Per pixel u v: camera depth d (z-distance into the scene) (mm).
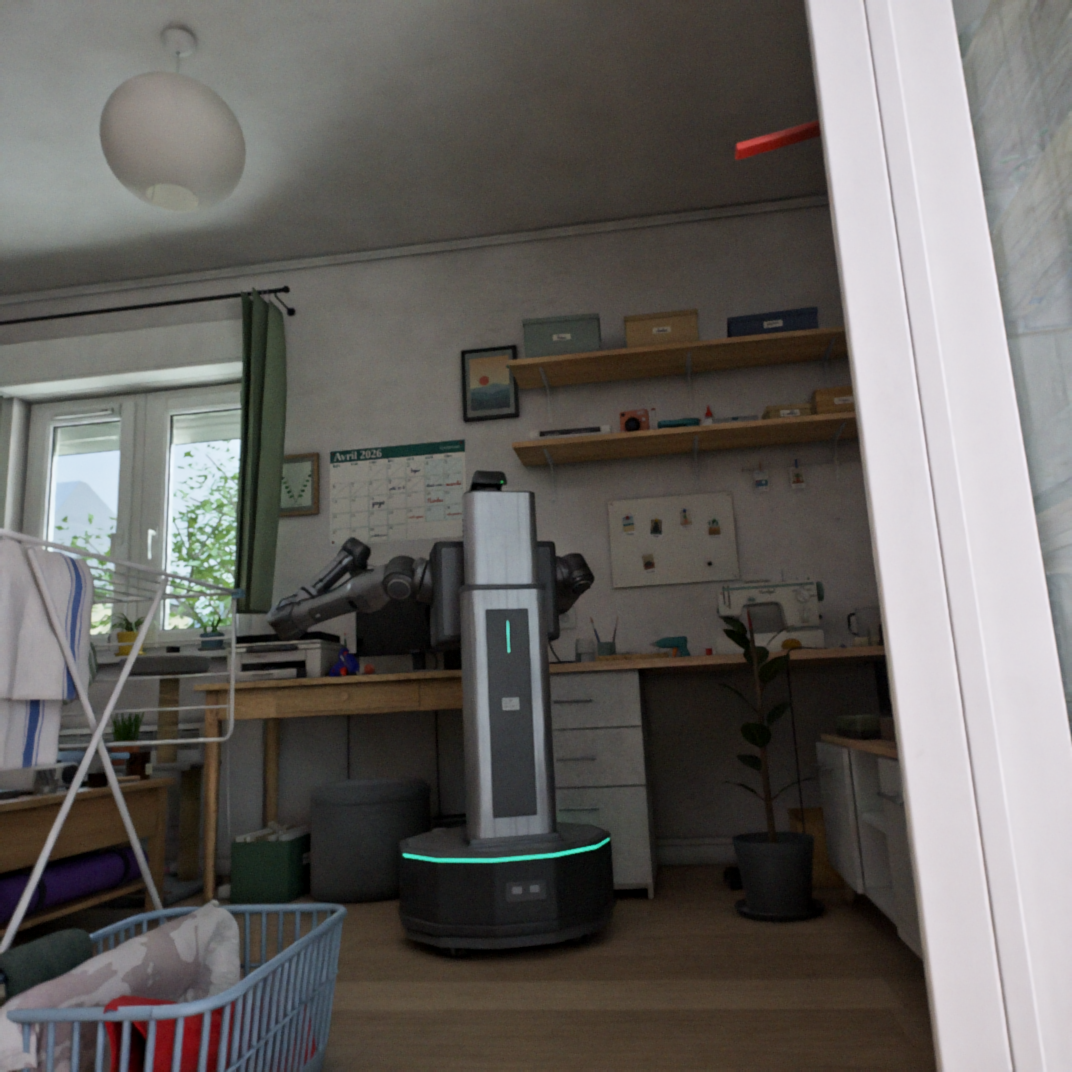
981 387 593
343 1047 1626
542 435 3489
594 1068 1476
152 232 3737
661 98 3064
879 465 579
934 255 614
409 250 3946
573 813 2817
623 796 2805
